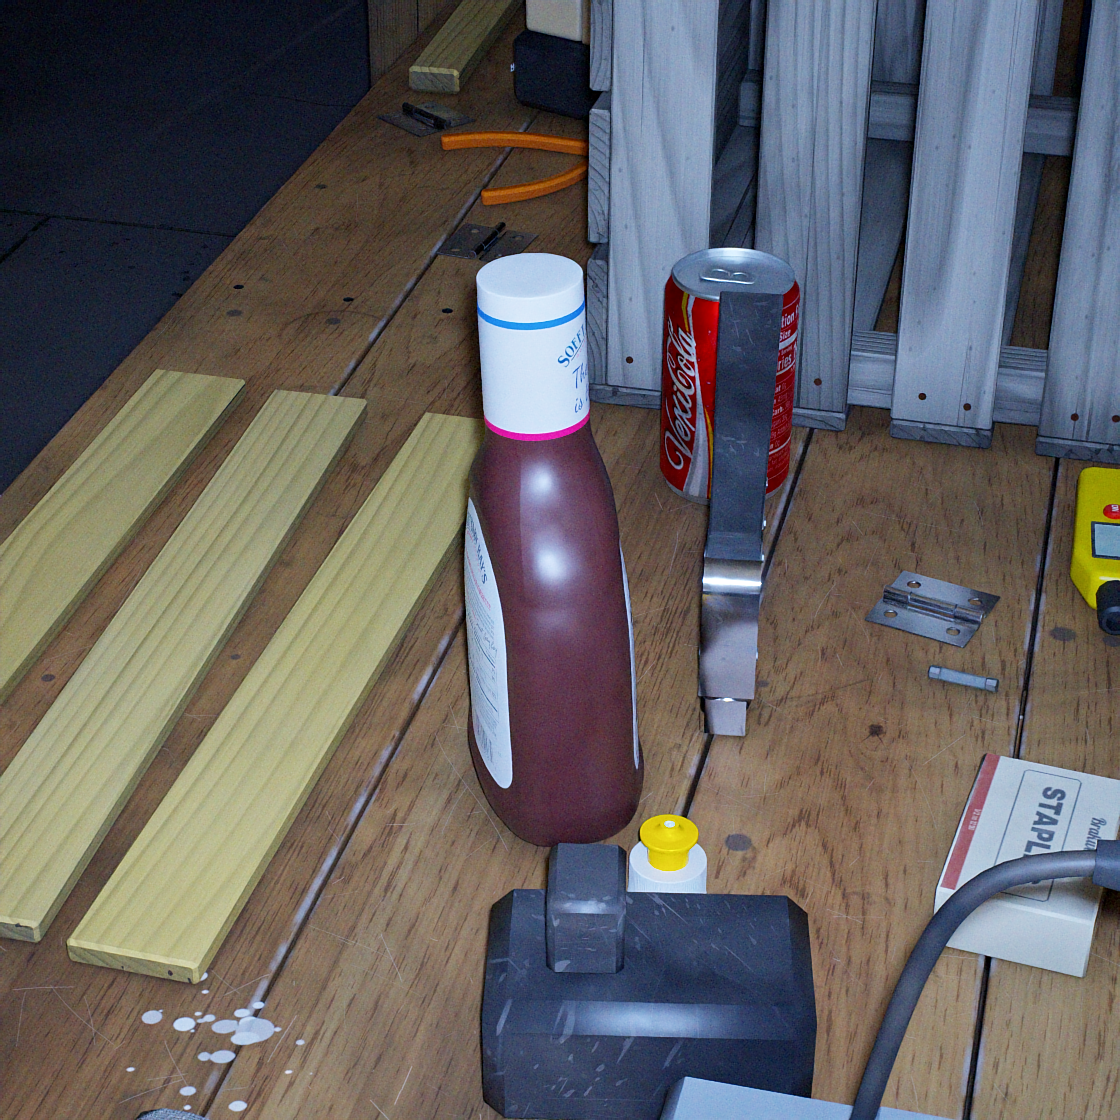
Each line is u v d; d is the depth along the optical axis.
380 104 1.696
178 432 1.244
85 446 1.254
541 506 0.892
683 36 1.180
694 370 1.165
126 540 1.161
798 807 0.988
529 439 0.888
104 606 1.118
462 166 1.596
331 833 0.971
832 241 1.216
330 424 1.253
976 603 1.126
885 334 1.278
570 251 1.477
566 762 0.922
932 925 0.632
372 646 1.070
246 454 1.224
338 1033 0.869
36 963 0.901
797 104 1.184
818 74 1.173
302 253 1.471
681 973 0.815
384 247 1.479
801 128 1.189
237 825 0.957
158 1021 0.874
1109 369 1.215
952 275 1.210
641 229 1.239
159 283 3.565
